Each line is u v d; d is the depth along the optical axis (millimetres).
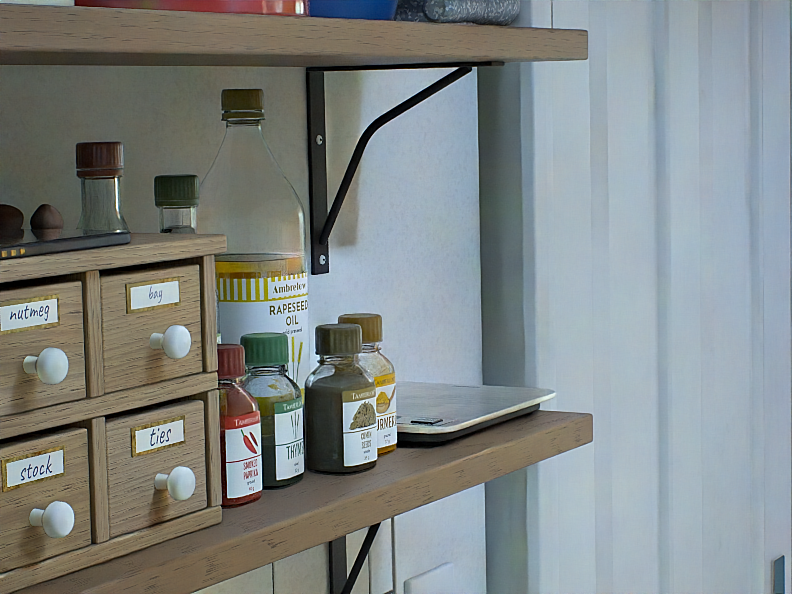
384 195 1829
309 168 1716
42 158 1416
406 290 1869
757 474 2600
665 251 2305
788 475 2687
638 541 2261
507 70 1993
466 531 1987
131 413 1223
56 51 1088
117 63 1407
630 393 2229
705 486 2449
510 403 1651
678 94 2315
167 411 1239
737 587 2542
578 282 2093
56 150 1429
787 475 2684
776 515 2650
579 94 2081
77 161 1380
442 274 1929
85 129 1456
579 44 1660
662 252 2304
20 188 1397
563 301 2062
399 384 1775
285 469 1396
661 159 2293
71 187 1444
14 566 1119
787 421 2677
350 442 1439
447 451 1536
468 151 1967
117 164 1380
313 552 1723
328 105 1742
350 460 1440
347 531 1362
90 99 1460
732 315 2498
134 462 1211
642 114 2235
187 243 1239
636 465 2250
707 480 2451
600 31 2137
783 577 2667
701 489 2421
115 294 1191
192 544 1231
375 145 1813
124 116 1495
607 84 2151
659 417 2321
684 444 2363
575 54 1654
